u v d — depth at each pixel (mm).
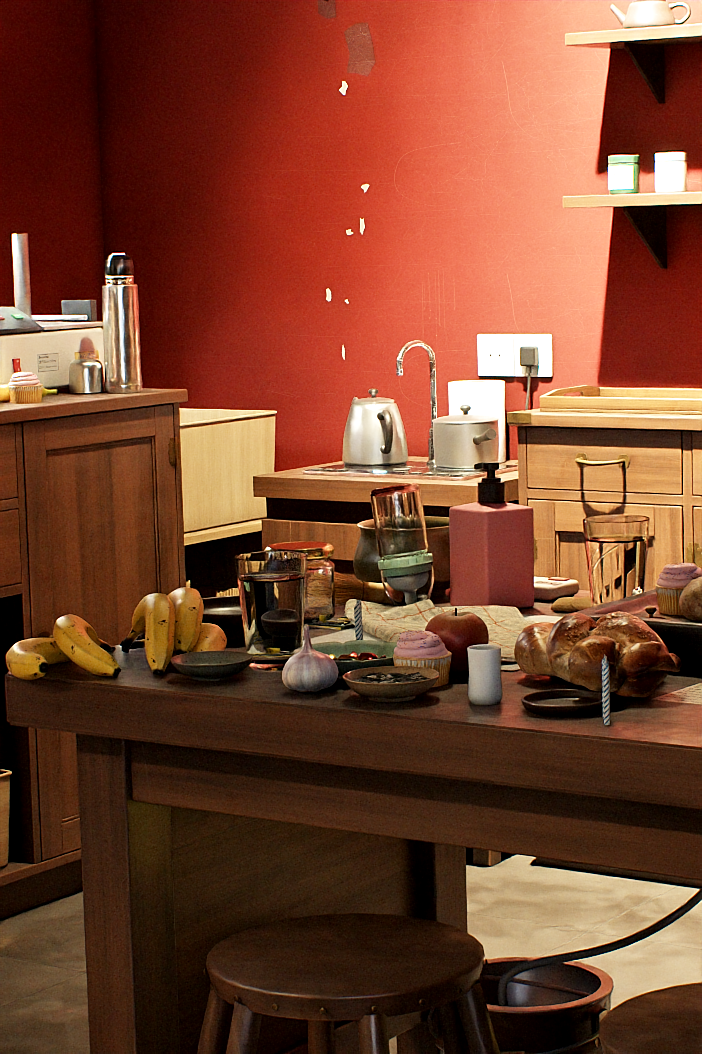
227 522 5051
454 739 2428
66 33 5427
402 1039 3340
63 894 4541
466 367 5057
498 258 4985
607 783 2336
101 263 5557
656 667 2497
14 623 4390
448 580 3210
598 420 4444
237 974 2567
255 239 5321
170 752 2714
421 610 2984
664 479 4396
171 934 2824
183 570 4740
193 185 5399
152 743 2727
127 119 5481
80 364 4635
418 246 5089
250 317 5352
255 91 5276
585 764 2347
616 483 4452
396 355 5151
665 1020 2381
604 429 4453
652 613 2746
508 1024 3003
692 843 2360
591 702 2481
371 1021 2500
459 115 4998
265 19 5240
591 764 2343
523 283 4959
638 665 2489
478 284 5018
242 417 5058
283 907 3045
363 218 5158
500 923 4288
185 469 4923
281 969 2579
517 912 4353
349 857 3159
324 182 5203
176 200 5430
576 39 4625
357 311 5193
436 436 4766
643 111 4765
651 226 4714
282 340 5311
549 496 4534
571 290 4899
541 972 3196
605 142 4819
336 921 2750
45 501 4408
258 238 5316
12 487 4336
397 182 5100
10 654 2729
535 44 4881
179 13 5366
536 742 2375
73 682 2706
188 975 2895
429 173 5054
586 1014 3025
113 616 4587
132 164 5488
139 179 5481
